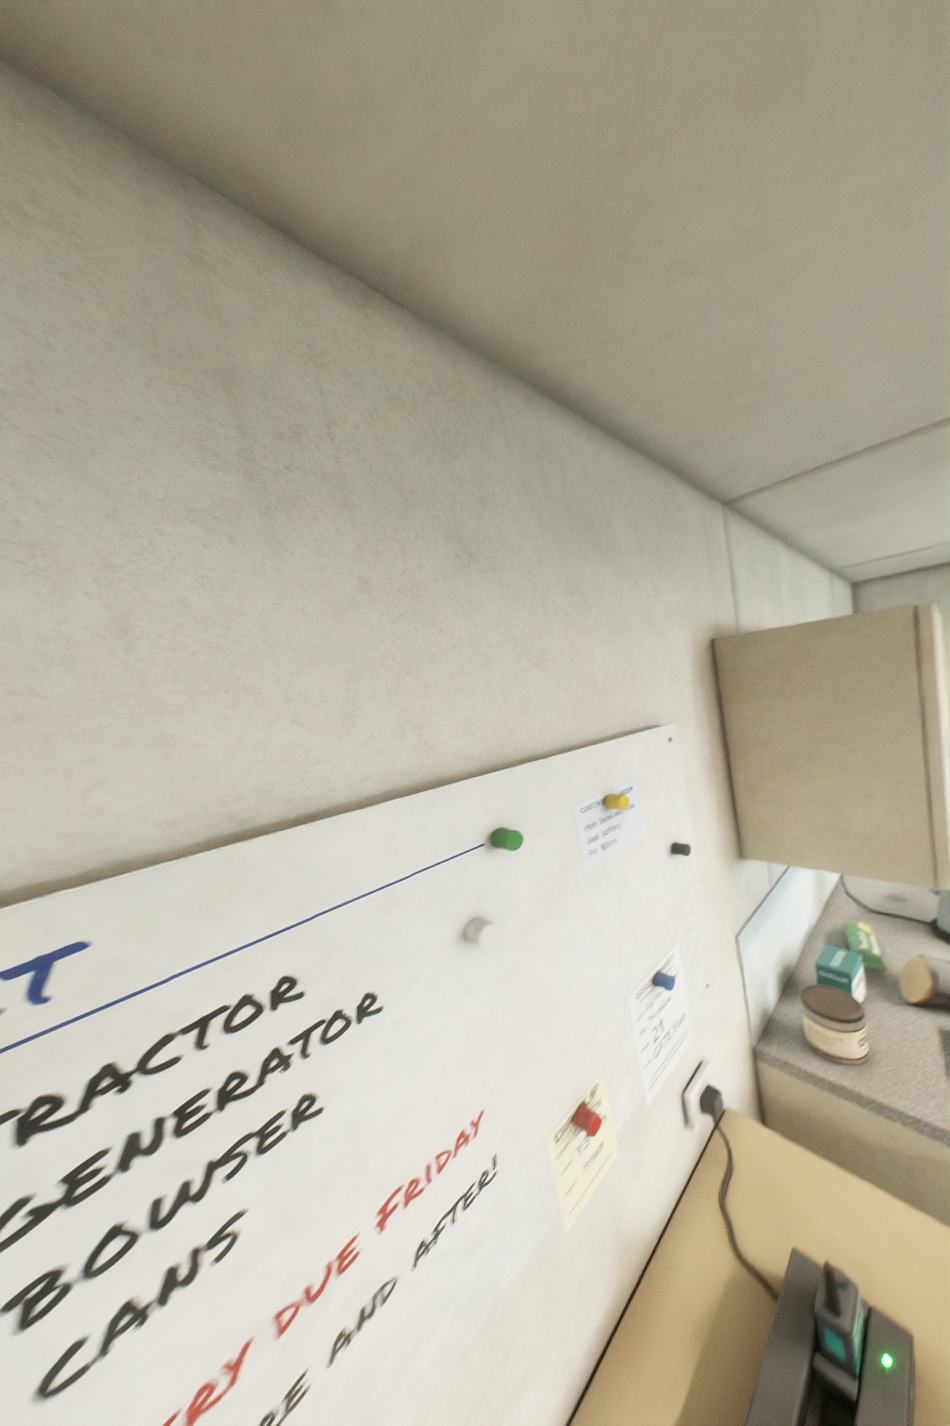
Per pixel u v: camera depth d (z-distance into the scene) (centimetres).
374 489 36.8
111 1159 22.0
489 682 44.9
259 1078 26.6
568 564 55.1
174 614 26.9
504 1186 39.7
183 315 28.0
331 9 22.5
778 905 107.1
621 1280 56.1
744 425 65.1
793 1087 87.6
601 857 52.5
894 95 28.6
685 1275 58.3
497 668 45.8
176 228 27.9
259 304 31.2
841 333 49.0
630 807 57.6
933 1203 75.2
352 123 26.9
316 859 29.5
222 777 28.3
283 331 32.2
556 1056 45.4
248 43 23.3
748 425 65.3
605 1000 51.8
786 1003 102.2
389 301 38.6
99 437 24.9
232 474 29.5
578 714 55.2
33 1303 20.0
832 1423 44.7
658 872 62.1
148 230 26.9
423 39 23.9
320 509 33.5
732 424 64.5
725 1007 83.3
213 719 28.1
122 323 25.8
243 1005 26.2
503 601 46.8
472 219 33.1
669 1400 48.3
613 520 63.1
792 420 65.3
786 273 40.7
